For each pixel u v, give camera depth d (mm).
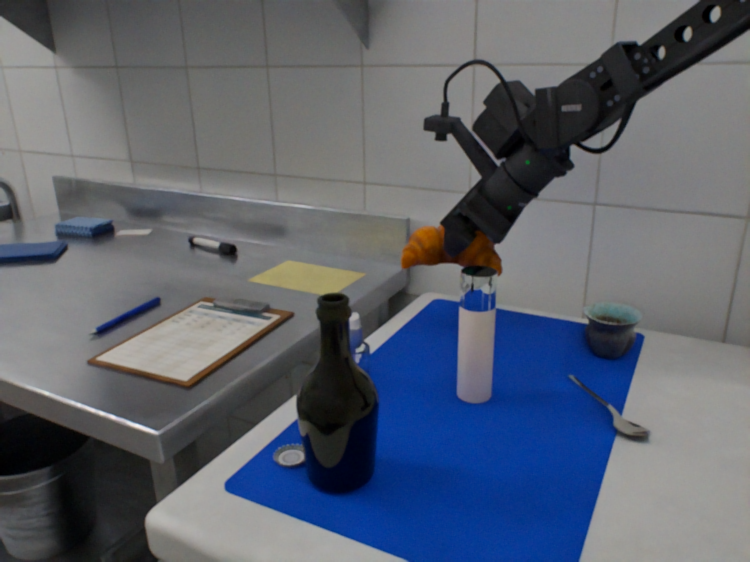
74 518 1373
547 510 562
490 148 754
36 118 1560
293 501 580
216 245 1253
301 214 1232
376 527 546
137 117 1392
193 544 547
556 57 936
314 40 1121
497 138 737
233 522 559
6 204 1597
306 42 1130
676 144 896
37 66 1497
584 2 895
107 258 1231
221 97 1261
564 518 552
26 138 1604
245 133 1261
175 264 1188
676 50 601
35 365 816
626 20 877
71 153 1538
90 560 1361
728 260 911
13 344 876
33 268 1184
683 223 924
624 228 966
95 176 1522
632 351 845
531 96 738
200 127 1313
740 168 867
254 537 542
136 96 1373
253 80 1211
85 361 824
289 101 1187
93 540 1416
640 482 598
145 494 1558
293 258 1207
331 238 1216
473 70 1001
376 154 1133
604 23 891
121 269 1168
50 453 1504
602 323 794
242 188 1310
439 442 661
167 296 1035
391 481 603
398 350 862
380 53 1068
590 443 654
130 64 1352
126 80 1372
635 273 980
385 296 1094
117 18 1328
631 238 966
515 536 533
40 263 1211
